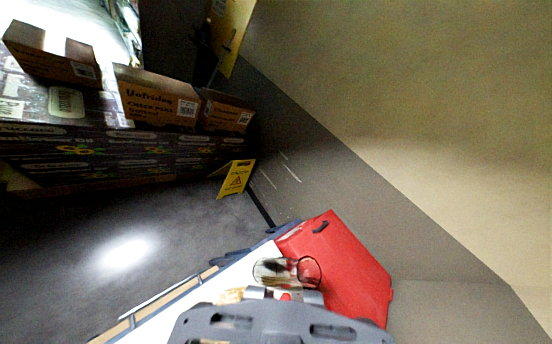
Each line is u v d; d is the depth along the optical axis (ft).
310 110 2.857
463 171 1.682
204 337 0.298
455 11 1.516
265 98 3.636
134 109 2.138
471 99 1.551
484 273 1.719
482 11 1.412
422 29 1.690
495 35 1.389
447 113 1.681
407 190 2.064
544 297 1.390
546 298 1.377
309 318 0.316
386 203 2.271
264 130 3.886
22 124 1.548
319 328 0.334
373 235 2.493
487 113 1.500
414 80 1.812
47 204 2.549
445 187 1.804
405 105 1.911
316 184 3.087
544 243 1.420
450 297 1.758
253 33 3.499
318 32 2.481
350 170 2.551
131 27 6.716
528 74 1.316
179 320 0.315
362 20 2.048
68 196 2.752
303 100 2.921
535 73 1.294
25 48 1.744
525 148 1.394
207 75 5.488
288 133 3.345
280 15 2.913
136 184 3.439
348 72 2.287
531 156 1.381
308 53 2.669
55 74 2.031
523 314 1.346
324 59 2.497
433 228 1.952
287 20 2.830
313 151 2.985
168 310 0.893
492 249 1.645
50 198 2.617
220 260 2.512
